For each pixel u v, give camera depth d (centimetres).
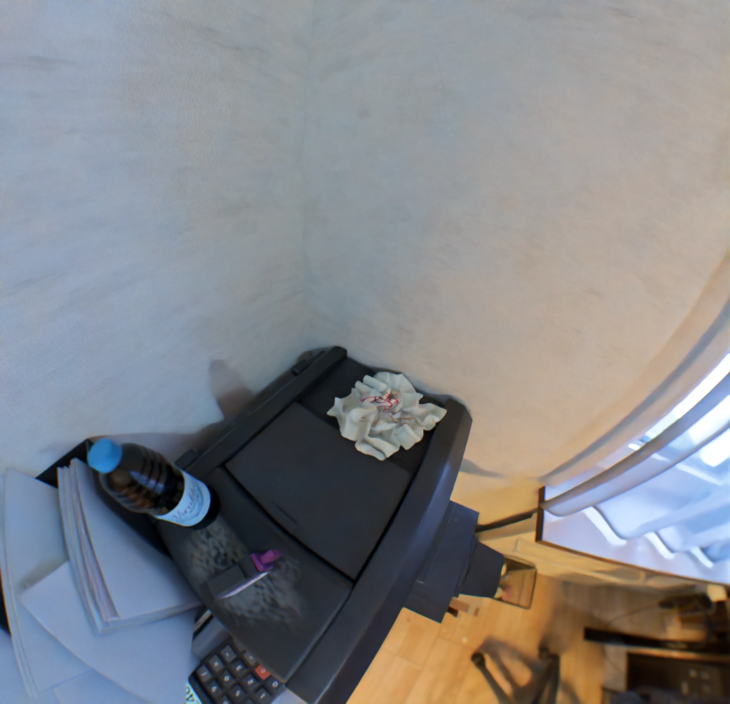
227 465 22.6
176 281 20.9
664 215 9.3
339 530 18.8
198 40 7.3
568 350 22.7
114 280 13.8
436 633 41.2
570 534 24.5
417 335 35.6
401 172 23.6
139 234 14.6
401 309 34.7
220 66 11.1
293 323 45.5
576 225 16.1
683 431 10.1
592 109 8.9
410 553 16.9
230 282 28.6
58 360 9.4
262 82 16.1
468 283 26.8
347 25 13.0
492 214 20.9
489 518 55.3
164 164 13.5
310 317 48.9
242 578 10.1
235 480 21.9
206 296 25.7
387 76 16.5
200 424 30.4
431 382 39.0
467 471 47.3
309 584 13.0
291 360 49.4
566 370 23.9
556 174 14.7
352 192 28.5
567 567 28.9
